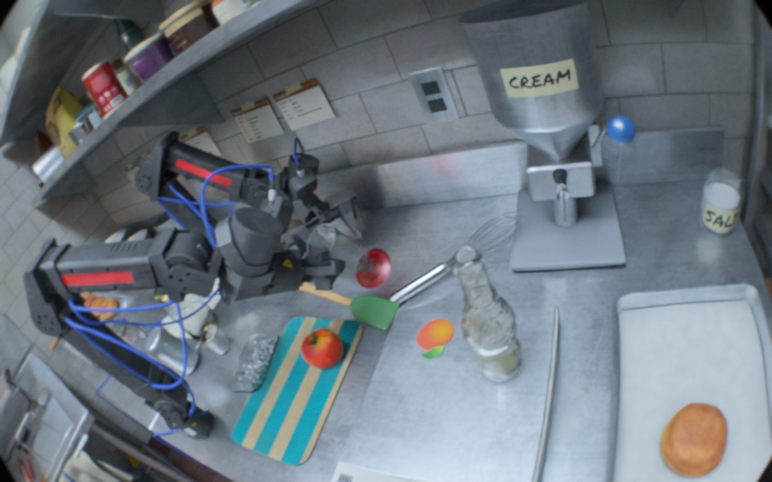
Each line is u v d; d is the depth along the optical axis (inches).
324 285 20.90
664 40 18.29
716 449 9.38
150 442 62.79
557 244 24.02
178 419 21.20
